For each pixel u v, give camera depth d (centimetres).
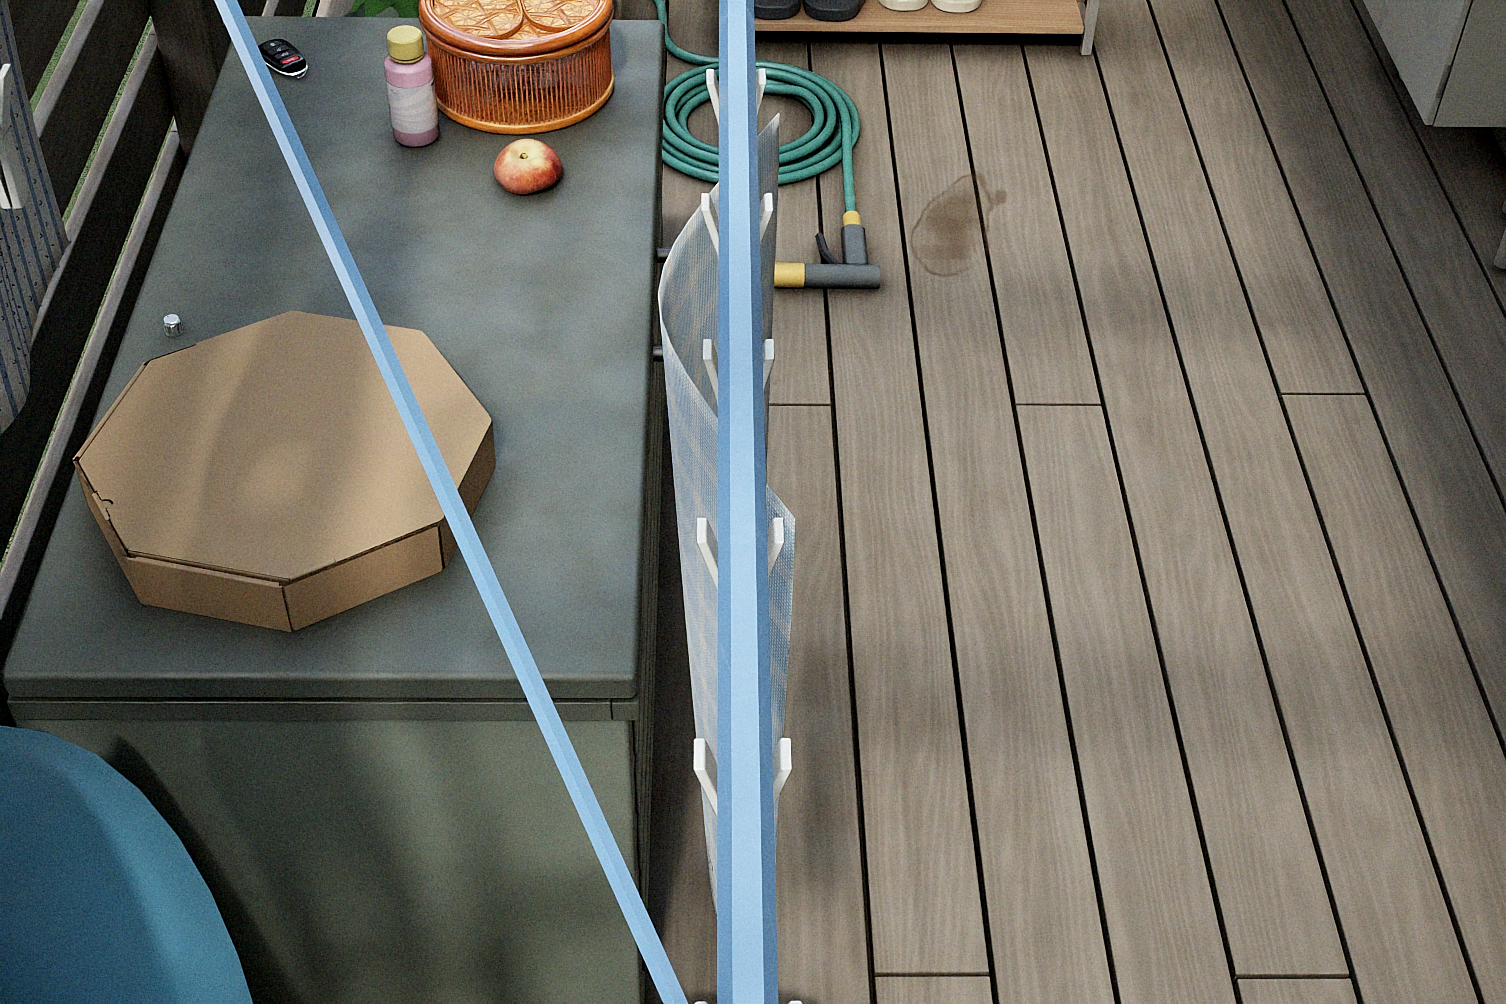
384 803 149.7
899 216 282.4
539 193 183.5
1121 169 287.8
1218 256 272.0
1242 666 214.7
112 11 202.1
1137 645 216.8
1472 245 275.6
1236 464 239.6
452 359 164.9
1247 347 256.9
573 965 166.5
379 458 147.5
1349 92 305.2
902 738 206.2
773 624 64.5
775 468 237.5
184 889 149.8
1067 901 191.2
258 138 189.6
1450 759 205.5
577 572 146.4
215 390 153.2
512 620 38.7
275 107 40.2
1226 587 223.8
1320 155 291.6
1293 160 290.4
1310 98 303.6
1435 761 205.2
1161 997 183.3
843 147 285.5
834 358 253.6
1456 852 196.5
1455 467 239.9
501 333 167.7
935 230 275.4
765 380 59.8
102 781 138.3
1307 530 231.1
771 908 40.3
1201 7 324.5
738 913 39.7
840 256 270.3
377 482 145.6
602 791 149.0
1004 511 232.5
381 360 39.4
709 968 184.8
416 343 157.9
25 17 176.5
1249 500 234.8
